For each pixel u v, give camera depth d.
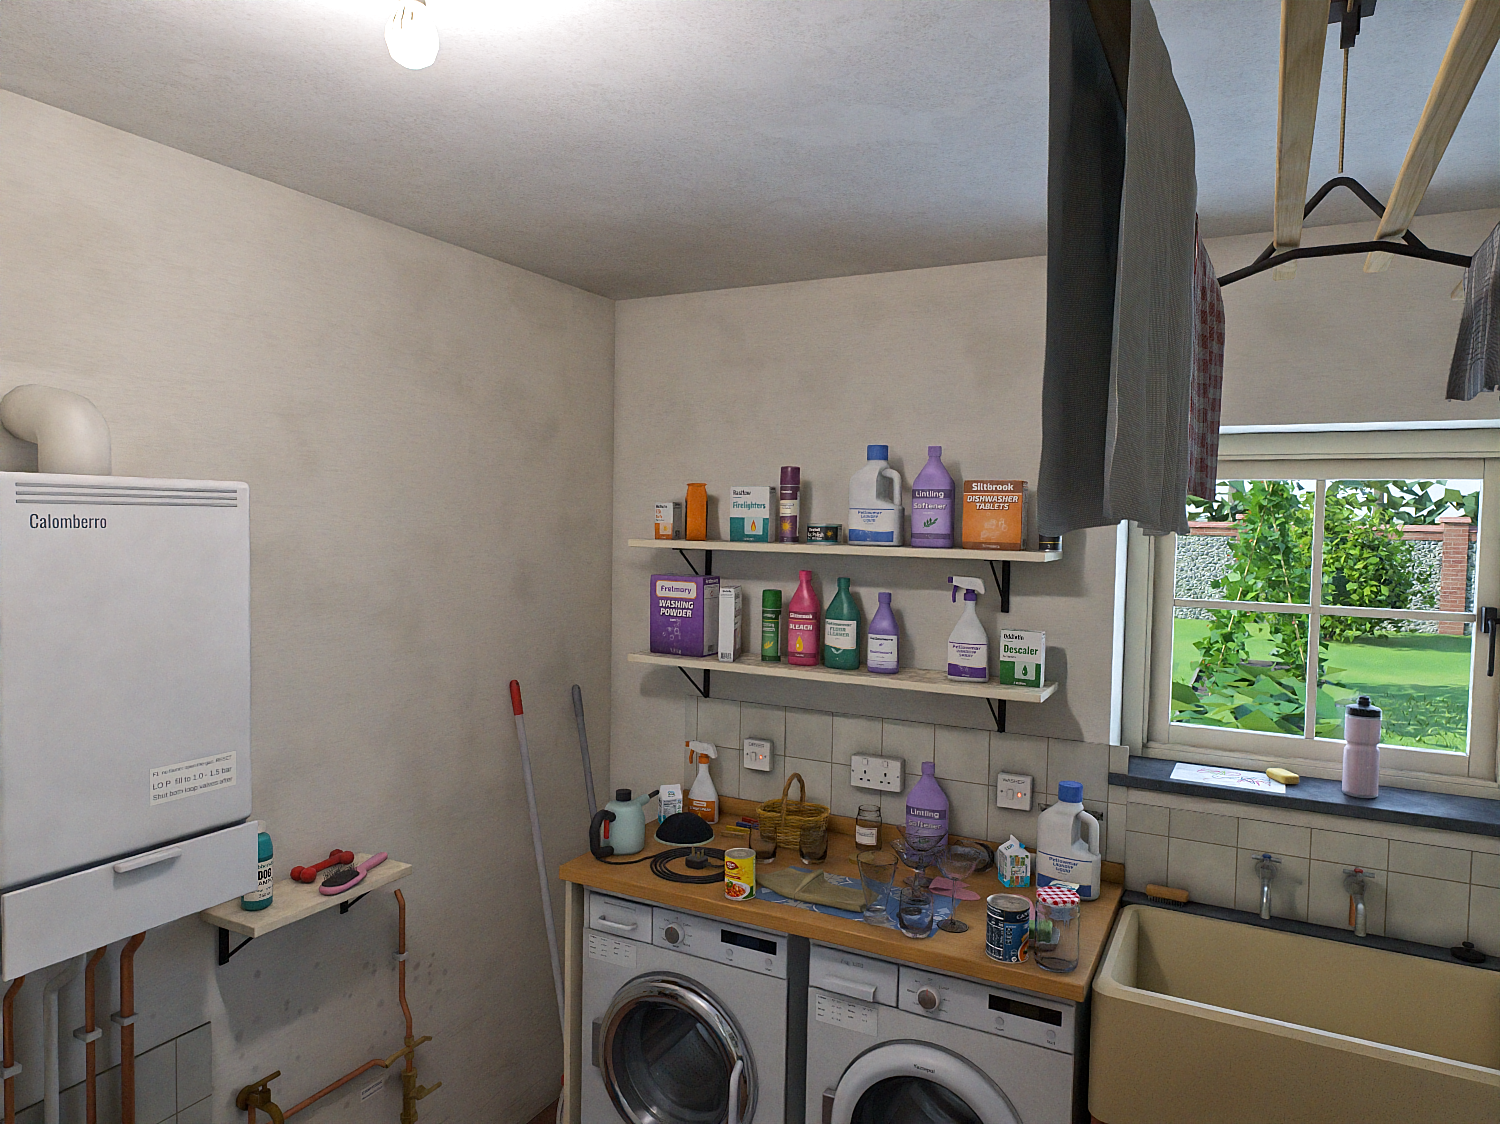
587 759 3.021
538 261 2.685
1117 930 2.239
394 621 2.406
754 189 2.061
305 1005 2.221
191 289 1.925
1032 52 1.437
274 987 2.148
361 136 1.807
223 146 1.870
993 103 1.615
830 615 2.689
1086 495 0.687
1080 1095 2.114
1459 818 2.155
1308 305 2.267
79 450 1.591
